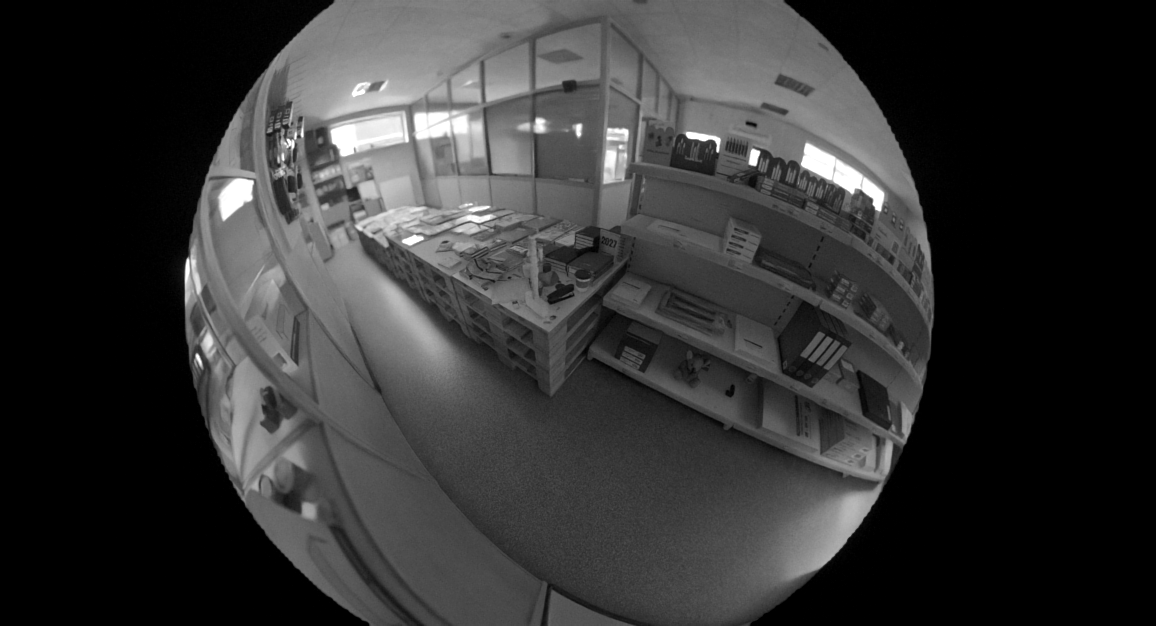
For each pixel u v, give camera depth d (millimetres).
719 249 846
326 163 2874
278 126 318
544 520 748
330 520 158
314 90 1108
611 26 1378
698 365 1095
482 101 2695
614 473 924
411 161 4666
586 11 1167
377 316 1824
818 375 612
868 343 531
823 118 1367
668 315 1075
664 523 696
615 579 507
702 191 934
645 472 914
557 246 1511
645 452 999
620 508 783
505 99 2483
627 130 2576
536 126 2537
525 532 699
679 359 1320
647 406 1218
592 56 2375
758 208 795
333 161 3042
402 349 1527
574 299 1109
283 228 573
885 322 352
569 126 2305
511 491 852
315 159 2666
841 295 507
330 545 102
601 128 2070
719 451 940
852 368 594
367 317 1807
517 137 2807
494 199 3727
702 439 1015
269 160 377
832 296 542
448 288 1417
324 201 3279
